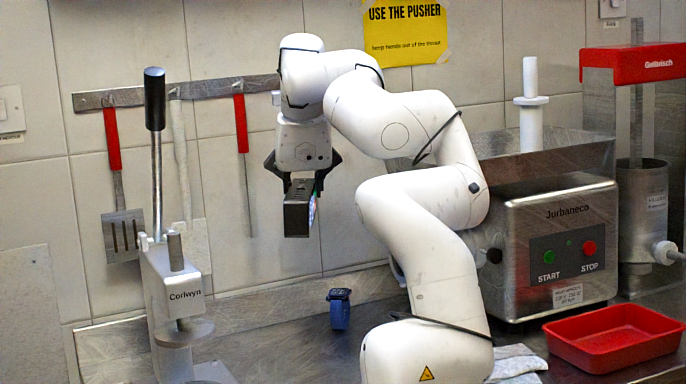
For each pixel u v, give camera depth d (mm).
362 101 1033
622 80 1669
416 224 910
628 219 1776
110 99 1439
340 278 1761
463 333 889
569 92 1964
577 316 1517
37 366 1520
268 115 1645
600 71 1712
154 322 1357
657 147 1882
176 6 1530
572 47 1944
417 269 912
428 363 865
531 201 1517
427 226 910
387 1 1711
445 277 900
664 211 1781
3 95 1417
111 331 1565
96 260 1547
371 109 1010
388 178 973
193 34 1552
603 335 1532
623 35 2006
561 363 1435
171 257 1229
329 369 1476
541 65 1914
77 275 1537
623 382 1347
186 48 1551
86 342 1548
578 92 1976
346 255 1778
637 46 1692
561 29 1921
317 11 1652
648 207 1760
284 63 1265
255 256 1686
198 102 1579
